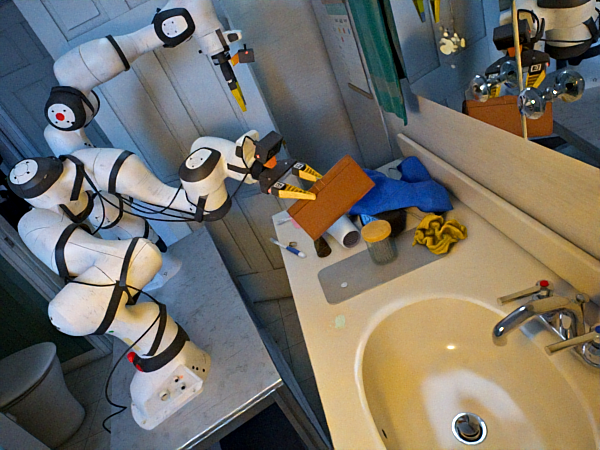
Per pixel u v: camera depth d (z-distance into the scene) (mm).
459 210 1076
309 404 1607
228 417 893
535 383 743
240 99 1210
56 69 1123
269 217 2039
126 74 1716
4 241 2136
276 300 2395
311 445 1042
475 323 846
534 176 762
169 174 1988
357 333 867
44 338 2460
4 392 1876
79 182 984
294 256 1195
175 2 1086
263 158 891
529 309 630
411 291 906
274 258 2202
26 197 934
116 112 1840
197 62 1632
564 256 742
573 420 643
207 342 1114
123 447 930
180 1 1084
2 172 2800
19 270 2212
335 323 915
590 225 671
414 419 814
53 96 1110
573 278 746
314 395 1768
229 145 980
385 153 1749
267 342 1927
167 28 1096
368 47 1051
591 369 627
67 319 788
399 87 969
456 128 987
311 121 2143
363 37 1084
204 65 1634
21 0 1606
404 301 891
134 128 1866
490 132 844
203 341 1124
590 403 598
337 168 890
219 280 1346
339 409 739
